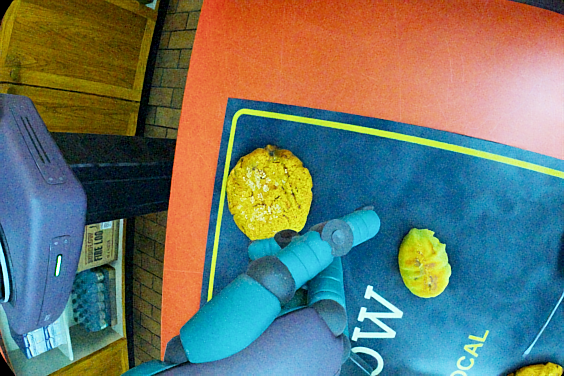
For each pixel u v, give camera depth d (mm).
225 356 99
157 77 1522
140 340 1756
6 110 316
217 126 294
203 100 299
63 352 1330
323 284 134
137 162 617
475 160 207
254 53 273
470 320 214
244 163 264
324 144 252
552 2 158
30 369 1124
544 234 188
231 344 101
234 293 114
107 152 573
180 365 96
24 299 294
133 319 1759
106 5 1099
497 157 200
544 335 188
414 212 228
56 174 300
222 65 288
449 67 210
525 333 195
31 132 320
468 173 210
